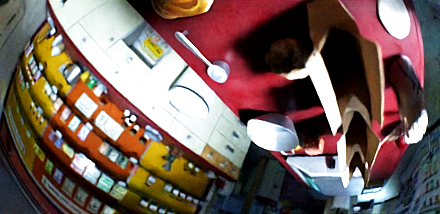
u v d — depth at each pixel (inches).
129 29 47.87
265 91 15.06
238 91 16.76
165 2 9.62
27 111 23.13
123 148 54.35
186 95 40.52
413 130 3.46
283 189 114.74
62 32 28.74
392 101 8.38
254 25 10.35
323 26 4.71
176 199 60.22
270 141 19.39
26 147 18.67
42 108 31.05
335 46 8.56
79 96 44.71
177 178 67.99
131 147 56.78
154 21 13.53
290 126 15.06
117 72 42.67
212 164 63.70
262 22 9.91
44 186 22.22
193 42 13.92
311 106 13.81
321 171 17.45
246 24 10.54
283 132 18.88
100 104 46.44
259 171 115.98
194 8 9.35
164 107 53.87
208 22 11.63
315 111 14.05
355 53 7.26
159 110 52.34
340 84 7.01
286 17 8.89
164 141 61.01
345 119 6.61
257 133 19.29
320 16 5.36
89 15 36.62
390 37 5.52
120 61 44.76
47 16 25.80
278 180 119.15
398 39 5.03
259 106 17.23
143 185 56.35
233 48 12.72
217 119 70.21
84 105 45.67
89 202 34.51
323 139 16.75
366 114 5.83
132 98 46.27
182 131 57.18
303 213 151.15
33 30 20.11
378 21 5.52
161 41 61.11
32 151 22.16
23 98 20.79
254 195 104.14
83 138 39.10
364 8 5.65
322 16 5.24
